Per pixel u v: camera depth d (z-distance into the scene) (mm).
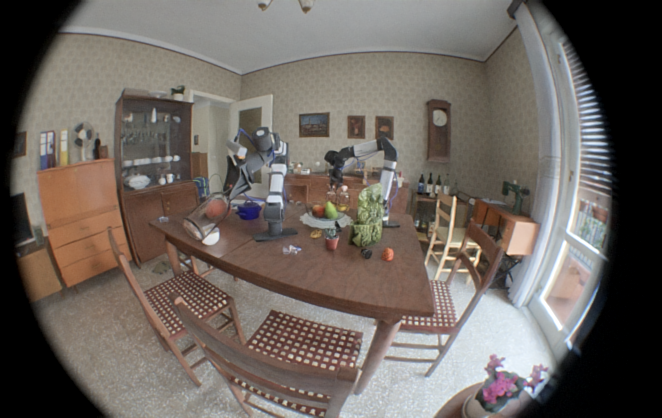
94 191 1015
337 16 1603
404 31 1681
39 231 445
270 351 542
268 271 574
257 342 577
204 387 576
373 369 530
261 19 1632
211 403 492
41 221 536
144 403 307
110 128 1307
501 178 1622
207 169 4774
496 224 1525
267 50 2447
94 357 354
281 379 210
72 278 695
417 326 621
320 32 1979
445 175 2235
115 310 838
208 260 754
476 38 1261
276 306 1337
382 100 2378
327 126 2744
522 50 712
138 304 1014
